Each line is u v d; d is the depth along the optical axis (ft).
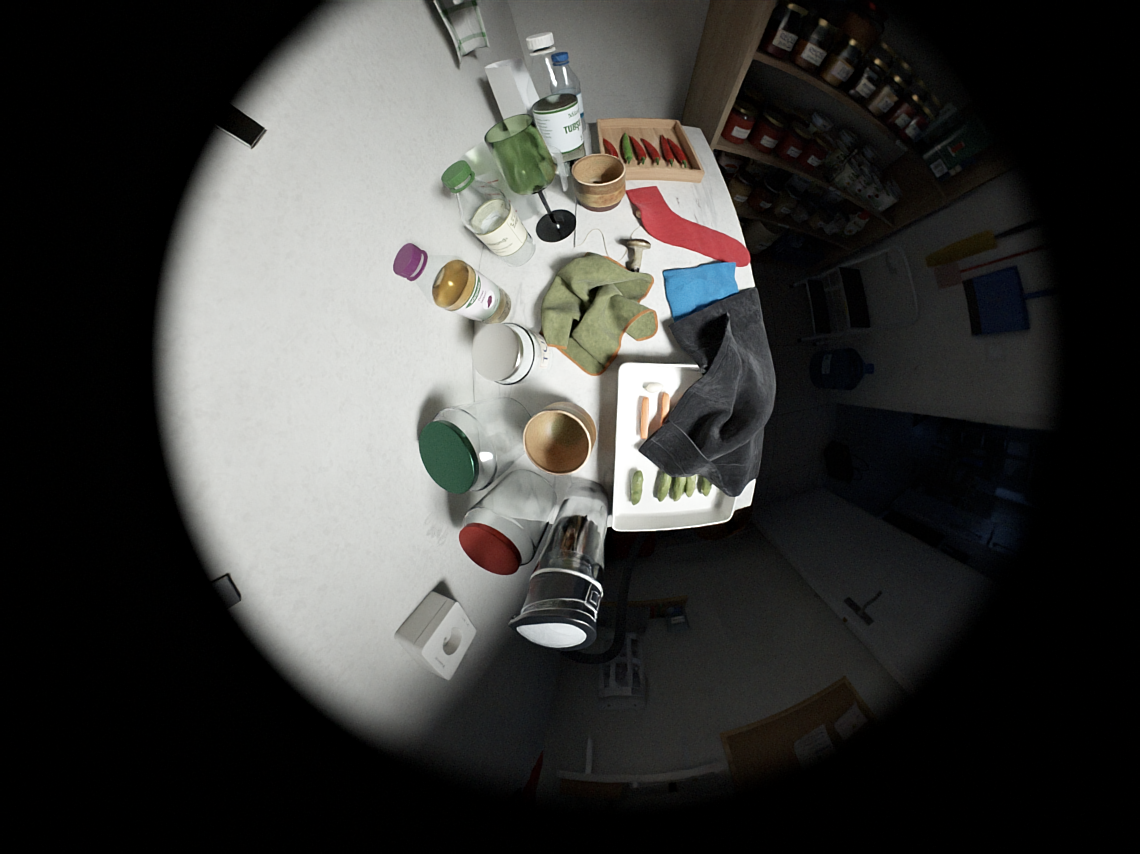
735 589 2.095
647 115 1.813
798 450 3.900
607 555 3.284
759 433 1.058
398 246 0.550
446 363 0.931
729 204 1.174
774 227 3.002
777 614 1.302
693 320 1.077
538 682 0.606
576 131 0.856
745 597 1.855
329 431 0.285
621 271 1.016
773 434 3.946
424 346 0.772
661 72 1.137
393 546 0.371
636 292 1.143
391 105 0.236
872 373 2.367
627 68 1.117
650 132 1.197
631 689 0.677
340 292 0.335
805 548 2.077
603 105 1.663
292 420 0.177
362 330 0.439
